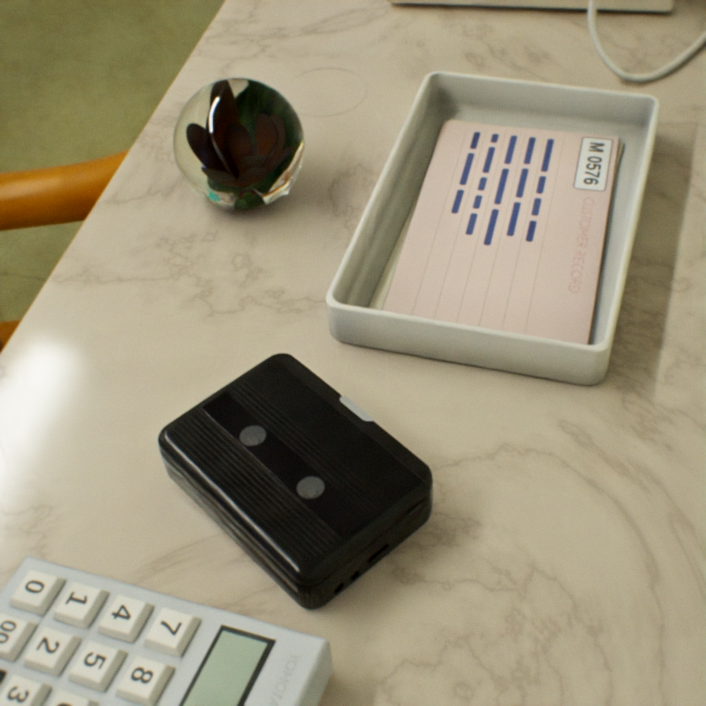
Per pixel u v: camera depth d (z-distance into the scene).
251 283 0.668
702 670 0.485
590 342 0.611
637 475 0.556
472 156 0.720
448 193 0.697
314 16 0.864
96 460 0.587
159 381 0.621
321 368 0.619
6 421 0.609
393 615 0.514
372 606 0.518
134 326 0.651
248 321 0.647
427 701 0.485
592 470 0.560
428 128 0.749
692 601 0.507
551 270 0.645
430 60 0.813
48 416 0.609
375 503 0.517
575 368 0.586
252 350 0.632
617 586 0.515
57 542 0.554
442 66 0.807
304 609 0.519
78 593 0.508
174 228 0.707
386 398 0.601
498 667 0.493
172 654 0.482
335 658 0.501
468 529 0.542
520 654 0.496
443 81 0.752
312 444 0.543
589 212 0.676
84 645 0.494
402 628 0.509
